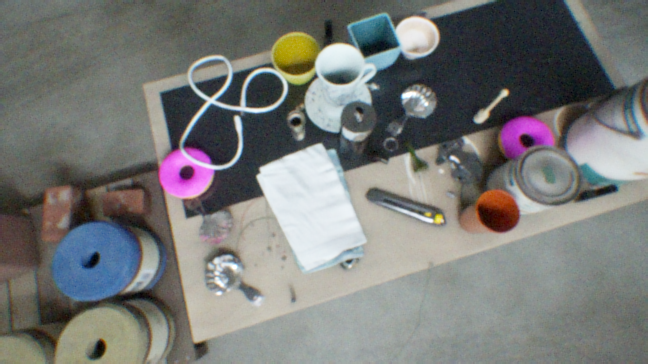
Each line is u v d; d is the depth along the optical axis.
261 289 0.639
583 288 1.340
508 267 1.361
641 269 1.356
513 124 0.680
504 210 0.598
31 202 1.442
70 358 0.960
